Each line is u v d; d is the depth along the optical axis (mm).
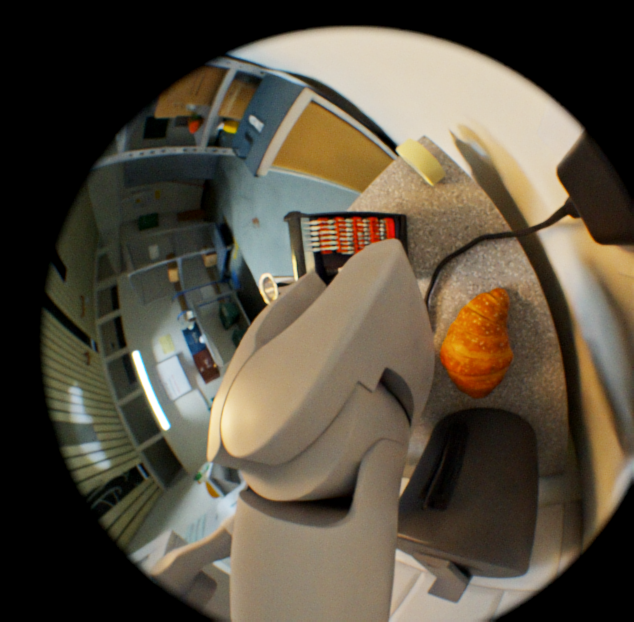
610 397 54
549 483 149
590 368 93
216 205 2335
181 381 1911
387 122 287
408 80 58
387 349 58
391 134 425
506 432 166
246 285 2485
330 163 564
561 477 137
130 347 1460
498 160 86
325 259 182
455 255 170
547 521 93
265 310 99
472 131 78
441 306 209
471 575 73
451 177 135
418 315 80
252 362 65
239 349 83
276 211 1511
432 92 59
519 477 112
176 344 2016
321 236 158
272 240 1716
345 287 60
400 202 182
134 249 1702
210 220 2715
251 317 2780
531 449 141
